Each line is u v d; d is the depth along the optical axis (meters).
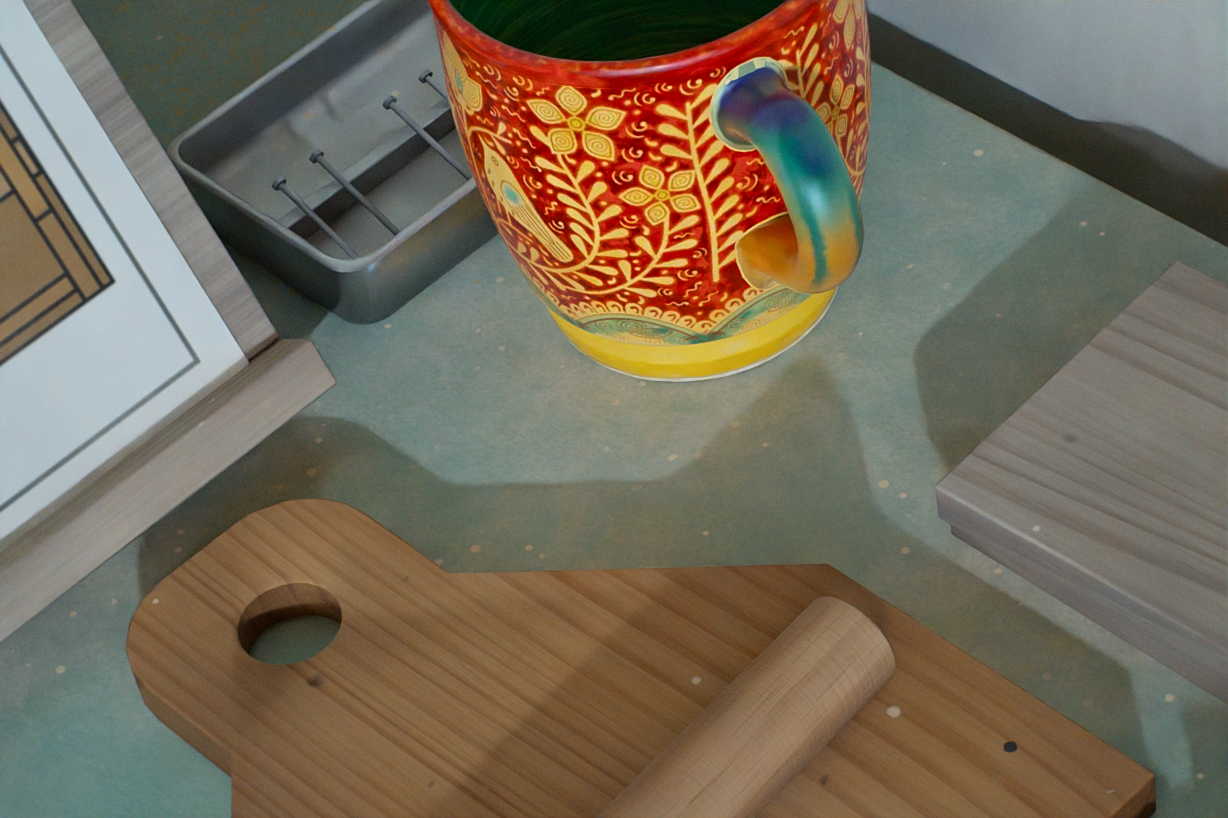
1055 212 0.784
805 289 0.699
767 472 0.742
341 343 0.787
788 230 0.713
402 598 0.715
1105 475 0.701
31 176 0.734
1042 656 0.697
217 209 0.803
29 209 0.734
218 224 0.808
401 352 0.783
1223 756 0.673
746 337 0.755
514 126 0.707
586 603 0.707
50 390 0.737
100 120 0.743
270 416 0.748
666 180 0.704
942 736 0.671
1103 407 0.713
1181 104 0.788
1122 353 0.723
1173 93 0.787
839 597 0.699
